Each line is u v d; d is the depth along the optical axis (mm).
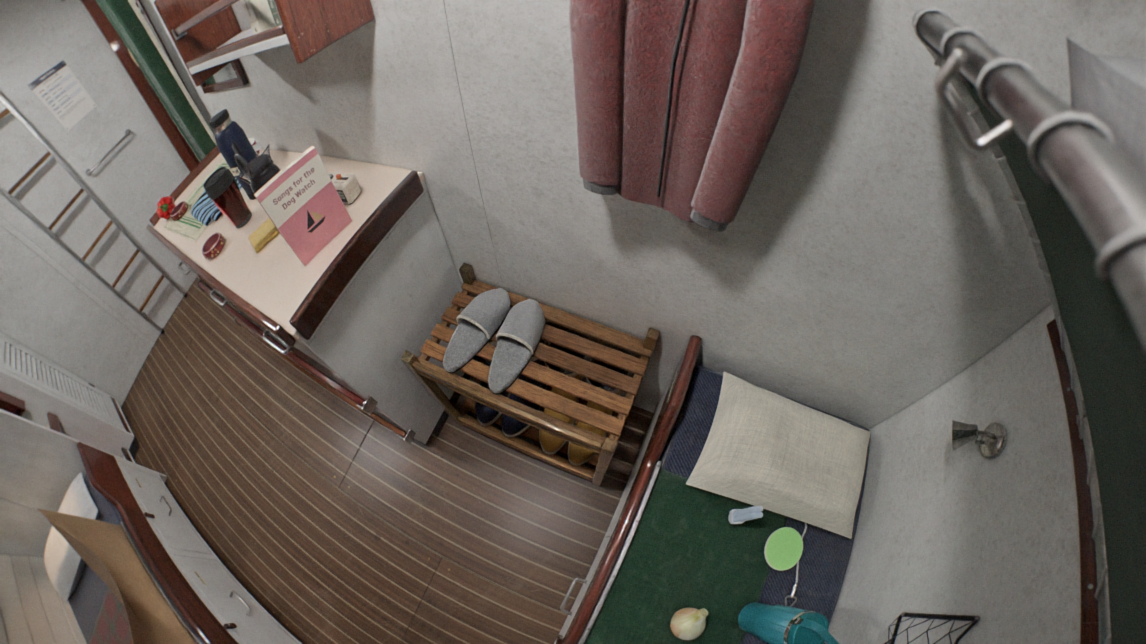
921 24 171
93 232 997
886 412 843
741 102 376
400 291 938
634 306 960
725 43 333
